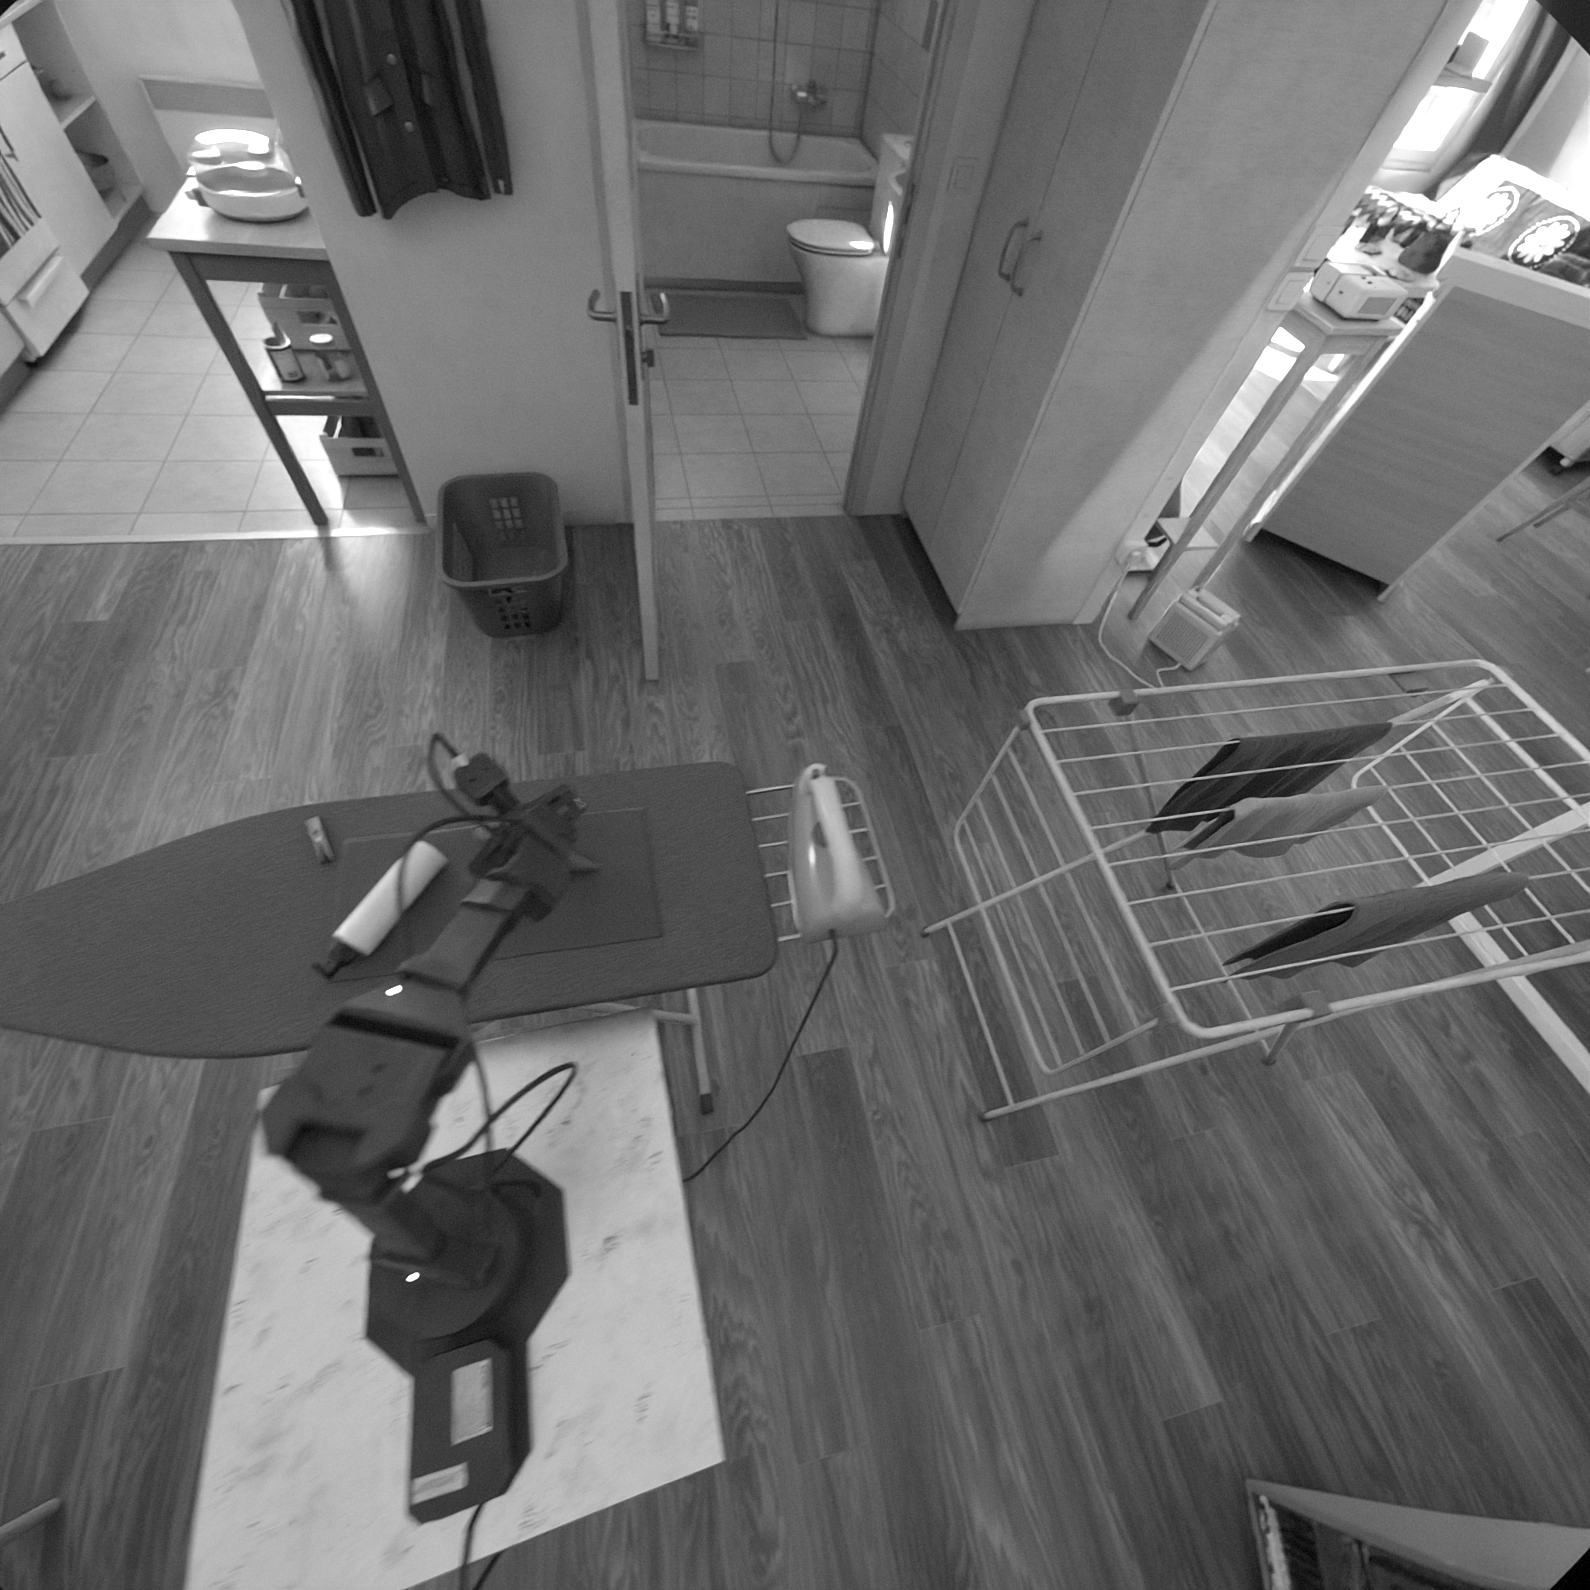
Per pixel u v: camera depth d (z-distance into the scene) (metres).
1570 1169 1.700
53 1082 1.463
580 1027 0.897
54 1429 1.185
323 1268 0.732
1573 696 2.732
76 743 1.912
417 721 2.074
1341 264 1.899
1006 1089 1.583
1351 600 2.942
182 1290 1.299
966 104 1.855
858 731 2.234
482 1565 1.148
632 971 0.858
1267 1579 1.202
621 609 2.430
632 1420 0.692
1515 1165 1.690
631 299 1.342
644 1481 0.669
